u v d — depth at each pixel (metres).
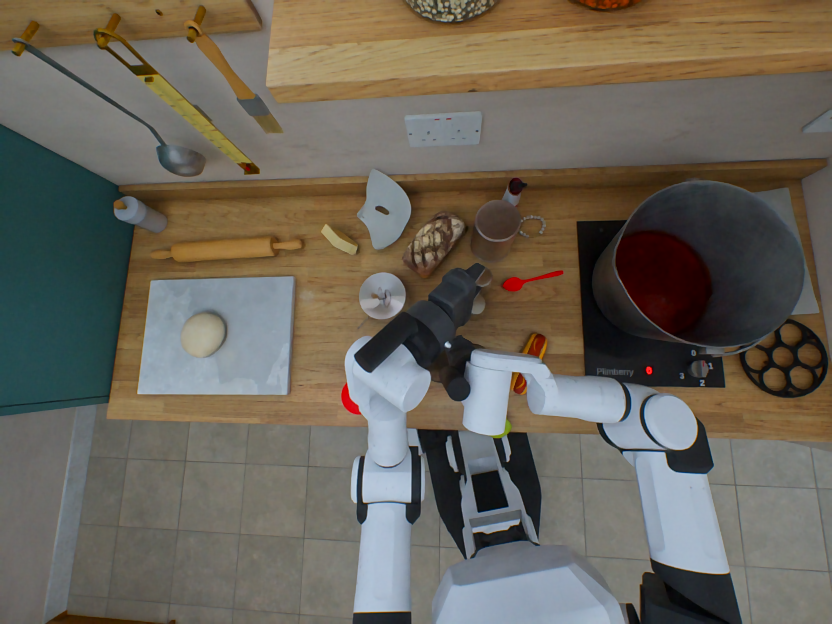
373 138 0.708
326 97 0.335
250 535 1.676
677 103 0.601
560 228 0.843
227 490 1.719
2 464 1.474
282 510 1.680
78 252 0.815
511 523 1.272
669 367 0.768
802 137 0.687
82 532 1.755
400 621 0.492
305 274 0.886
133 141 0.728
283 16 0.332
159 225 0.925
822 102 0.595
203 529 1.701
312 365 0.848
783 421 0.735
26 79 0.568
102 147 0.750
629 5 0.293
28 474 1.564
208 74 0.553
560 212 0.849
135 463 1.784
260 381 0.836
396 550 0.545
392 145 0.730
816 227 0.776
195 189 0.892
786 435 0.730
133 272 0.933
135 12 0.437
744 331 0.619
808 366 0.734
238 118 0.654
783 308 0.593
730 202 0.648
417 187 0.867
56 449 1.674
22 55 0.522
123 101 0.614
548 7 0.306
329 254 0.888
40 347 0.740
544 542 1.553
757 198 0.614
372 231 0.884
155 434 1.798
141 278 0.928
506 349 0.811
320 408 0.830
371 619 0.487
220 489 1.723
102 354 0.871
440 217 0.787
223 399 0.856
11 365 0.692
